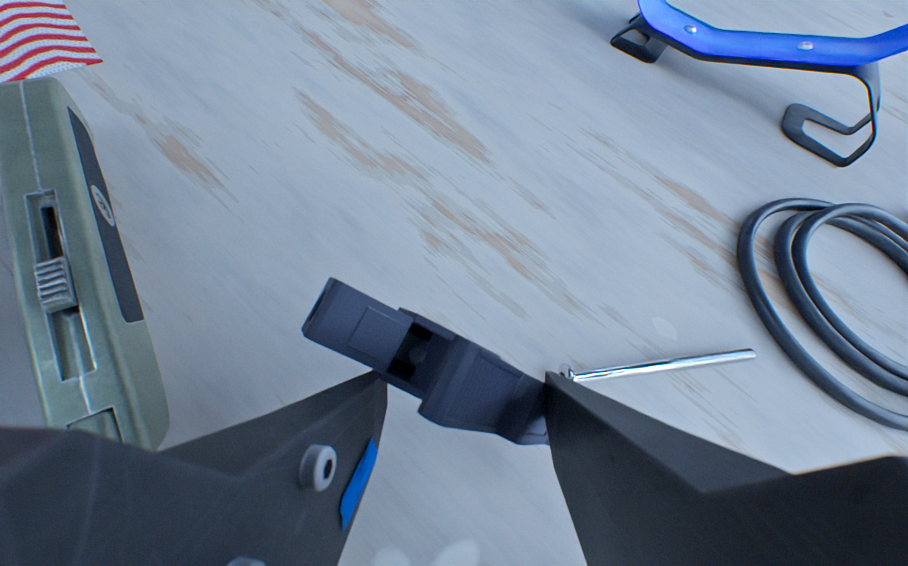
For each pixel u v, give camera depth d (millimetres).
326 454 62
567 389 86
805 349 187
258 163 185
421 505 131
